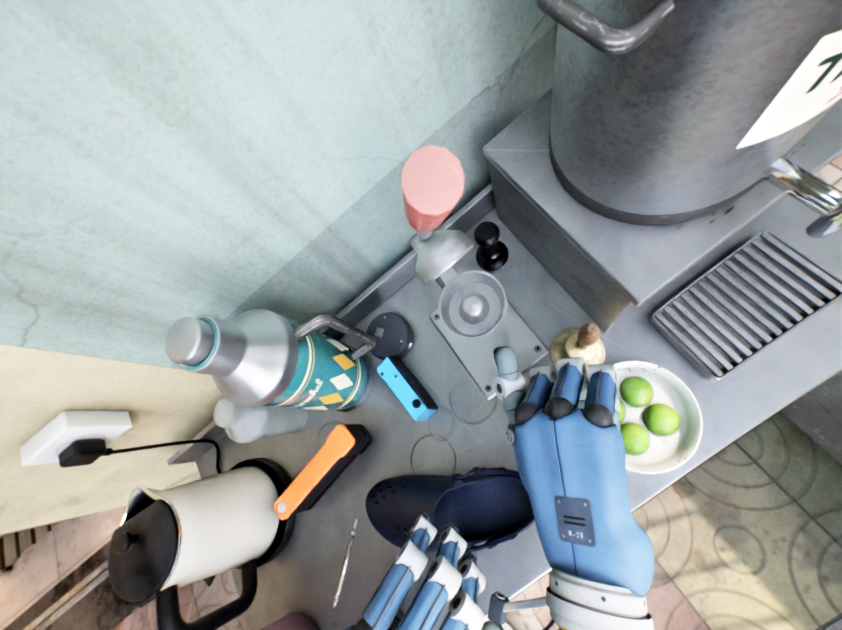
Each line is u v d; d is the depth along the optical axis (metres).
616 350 0.563
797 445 1.037
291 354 0.445
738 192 0.379
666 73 0.256
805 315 0.497
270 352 0.427
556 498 0.352
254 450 0.719
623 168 0.354
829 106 0.292
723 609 1.003
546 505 0.360
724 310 0.529
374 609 0.344
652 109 0.285
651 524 1.090
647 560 0.318
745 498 1.042
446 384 0.633
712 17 0.218
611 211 0.421
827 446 1.002
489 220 0.683
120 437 0.620
